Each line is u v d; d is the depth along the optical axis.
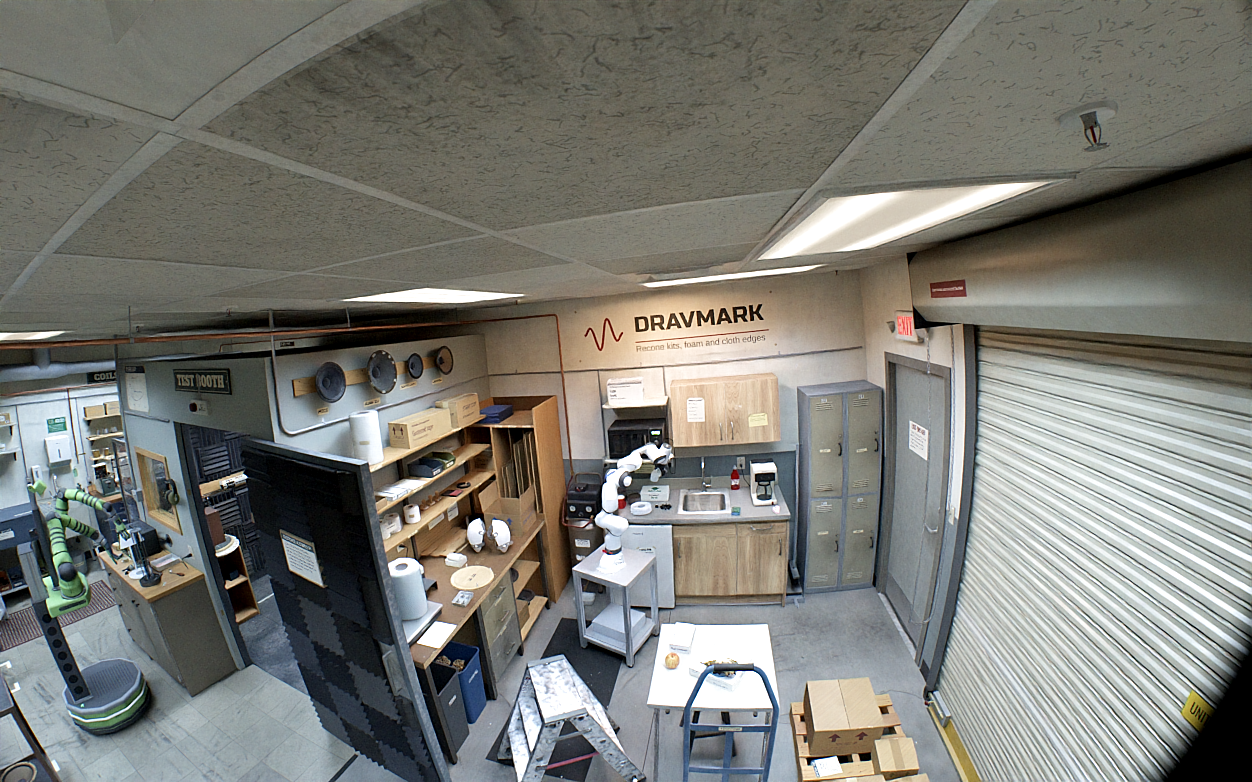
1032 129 0.364
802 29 0.245
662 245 1.213
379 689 1.511
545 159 0.477
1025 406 1.227
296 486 1.624
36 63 0.135
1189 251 0.388
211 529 2.812
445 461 2.988
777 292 3.448
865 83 0.314
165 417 2.306
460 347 3.786
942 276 1.494
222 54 0.202
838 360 3.283
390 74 0.270
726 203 0.777
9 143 0.183
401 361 2.982
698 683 1.241
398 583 1.941
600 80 0.315
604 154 0.477
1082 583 0.761
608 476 2.887
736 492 3.400
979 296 1.235
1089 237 0.683
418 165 0.449
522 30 0.244
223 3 0.166
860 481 2.846
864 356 3.214
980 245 1.214
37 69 0.139
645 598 3.140
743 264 2.021
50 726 0.991
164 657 1.826
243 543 3.457
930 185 0.619
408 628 1.865
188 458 2.314
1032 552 1.063
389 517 2.406
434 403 3.308
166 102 0.227
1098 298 0.669
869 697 1.504
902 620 2.252
